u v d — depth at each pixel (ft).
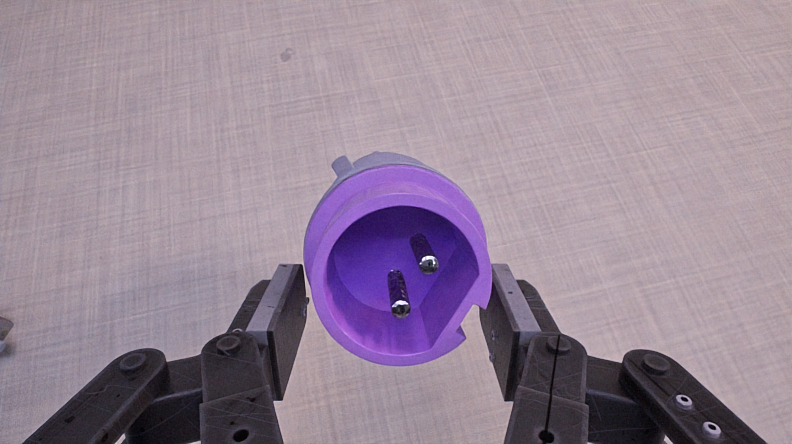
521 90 1.295
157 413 0.294
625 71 1.327
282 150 1.208
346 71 1.325
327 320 0.363
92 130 1.238
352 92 1.292
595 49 1.364
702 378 0.959
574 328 1.006
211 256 1.079
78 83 1.310
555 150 1.207
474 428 0.919
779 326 1.005
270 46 1.369
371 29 1.399
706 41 1.381
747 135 1.230
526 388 0.257
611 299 1.034
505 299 0.377
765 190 1.156
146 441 0.299
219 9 1.439
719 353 0.981
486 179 1.169
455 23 1.410
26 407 0.934
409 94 1.288
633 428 0.293
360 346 0.369
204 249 1.087
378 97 1.284
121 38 1.387
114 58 1.351
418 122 1.246
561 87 1.300
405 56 1.350
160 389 0.294
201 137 1.226
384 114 1.258
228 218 1.122
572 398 0.267
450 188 0.424
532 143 1.217
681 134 1.230
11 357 0.978
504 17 1.422
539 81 1.309
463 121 1.248
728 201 1.142
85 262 1.073
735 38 1.388
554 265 1.069
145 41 1.381
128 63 1.342
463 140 1.221
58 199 1.146
